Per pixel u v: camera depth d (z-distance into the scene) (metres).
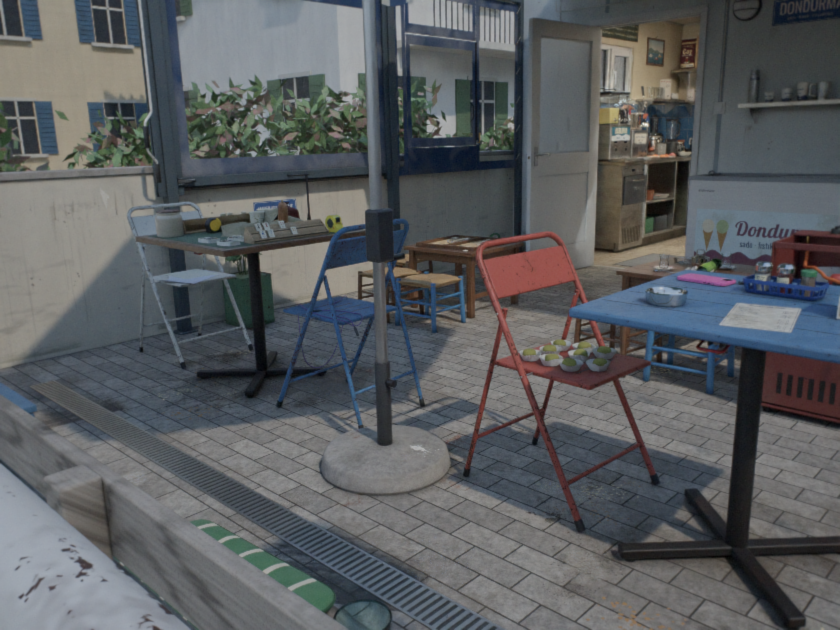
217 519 2.301
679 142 9.037
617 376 2.202
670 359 3.699
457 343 4.207
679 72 8.678
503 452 2.740
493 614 1.812
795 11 5.060
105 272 4.261
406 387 3.482
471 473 2.575
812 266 2.955
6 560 0.263
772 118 5.296
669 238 8.150
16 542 0.270
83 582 0.245
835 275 2.911
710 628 1.742
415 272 4.837
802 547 2.014
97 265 4.221
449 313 4.930
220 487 2.506
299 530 2.221
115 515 0.687
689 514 2.264
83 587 0.242
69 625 0.225
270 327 4.669
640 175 7.319
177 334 4.551
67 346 4.166
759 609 1.807
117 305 4.343
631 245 7.450
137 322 4.450
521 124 6.788
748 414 1.909
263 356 3.643
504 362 2.357
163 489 2.509
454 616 1.805
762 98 5.317
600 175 7.227
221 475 2.596
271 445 2.853
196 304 4.724
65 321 4.137
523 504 2.350
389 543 2.141
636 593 1.881
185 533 0.594
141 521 0.644
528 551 2.083
